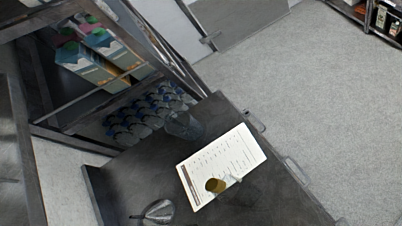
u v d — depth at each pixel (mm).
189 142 893
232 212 749
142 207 766
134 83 882
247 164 834
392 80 2060
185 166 837
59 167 723
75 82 893
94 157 886
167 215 732
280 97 1990
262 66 2199
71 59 699
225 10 2043
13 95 482
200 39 2121
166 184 806
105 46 742
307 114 1887
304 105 1937
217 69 2194
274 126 1834
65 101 843
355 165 1640
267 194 777
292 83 2073
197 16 1896
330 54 2263
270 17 2472
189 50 2124
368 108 1903
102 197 758
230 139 892
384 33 2216
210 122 940
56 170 707
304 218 734
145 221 695
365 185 1562
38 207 364
